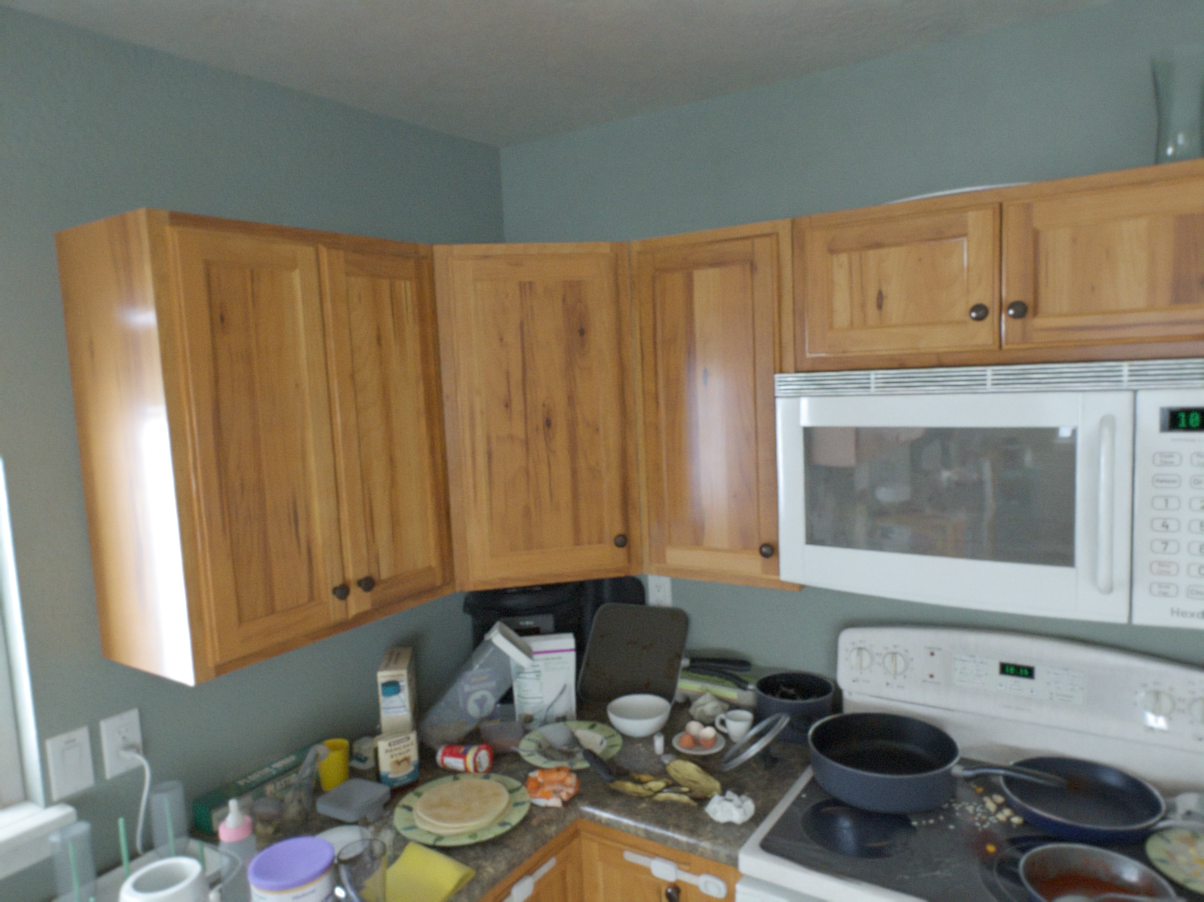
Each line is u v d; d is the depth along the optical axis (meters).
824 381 1.530
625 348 1.890
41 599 1.445
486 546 1.849
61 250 1.442
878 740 1.840
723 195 2.055
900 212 1.543
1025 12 1.613
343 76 1.782
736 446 1.765
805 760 1.839
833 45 1.737
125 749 1.552
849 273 1.594
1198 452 1.231
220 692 1.727
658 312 1.827
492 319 1.812
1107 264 1.363
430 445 1.764
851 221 1.594
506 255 1.804
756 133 1.991
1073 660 1.663
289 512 1.489
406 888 1.425
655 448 1.867
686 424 1.825
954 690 1.783
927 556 1.457
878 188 1.852
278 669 1.840
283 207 1.828
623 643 2.274
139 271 1.313
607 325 1.856
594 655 2.287
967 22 1.649
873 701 1.901
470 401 1.812
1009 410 1.358
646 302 1.837
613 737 1.908
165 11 1.434
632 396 1.904
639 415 1.904
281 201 1.824
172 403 1.321
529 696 2.051
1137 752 1.621
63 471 1.471
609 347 1.862
